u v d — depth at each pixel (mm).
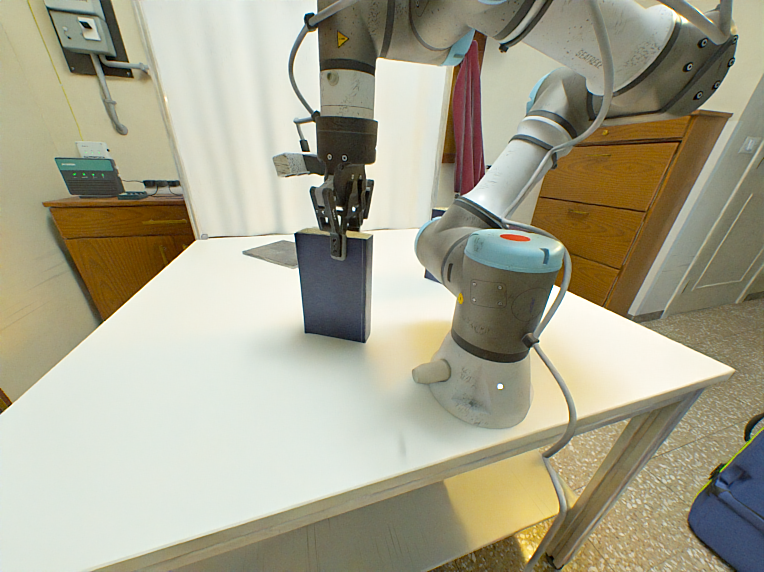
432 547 558
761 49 1208
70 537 206
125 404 317
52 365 1097
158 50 759
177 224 1225
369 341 439
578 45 215
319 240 377
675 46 213
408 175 1099
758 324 1838
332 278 399
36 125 1140
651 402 356
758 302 2146
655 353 427
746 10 1235
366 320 417
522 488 664
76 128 1218
